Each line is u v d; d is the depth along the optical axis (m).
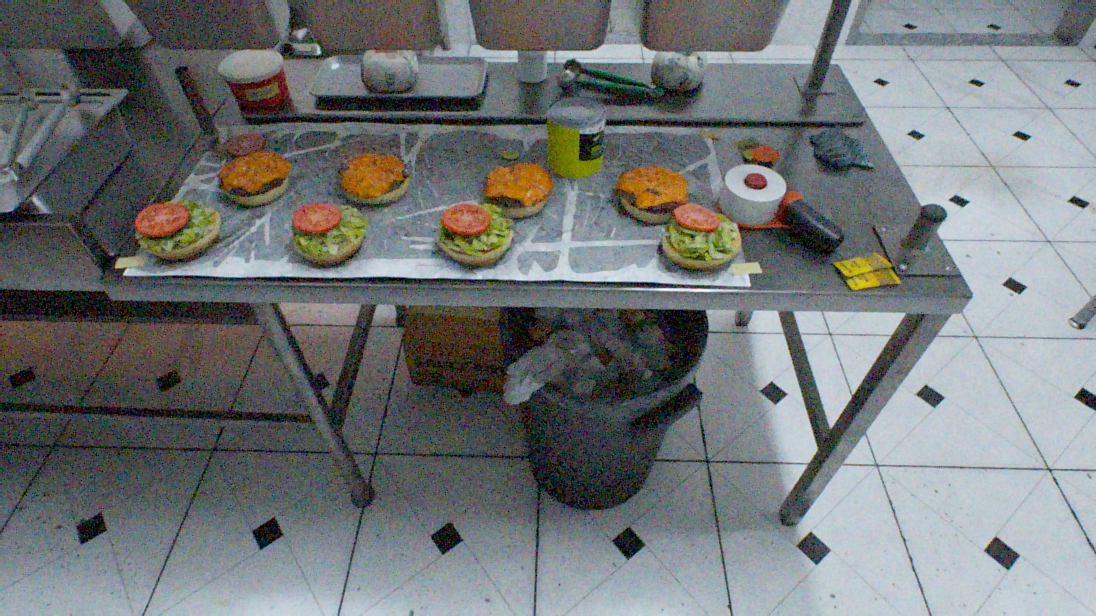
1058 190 2.432
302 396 1.232
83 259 0.954
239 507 1.603
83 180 1.054
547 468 1.480
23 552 1.531
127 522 1.579
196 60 1.416
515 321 1.341
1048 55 3.157
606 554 1.513
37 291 1.592
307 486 1.639
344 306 2.063
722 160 1.140
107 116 1.099
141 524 1.575
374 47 1.013
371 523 1.571
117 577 1.489
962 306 0.927
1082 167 2.529
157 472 1.670
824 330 1.974
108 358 1.929
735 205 0.996
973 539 1.529
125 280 0.949
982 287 2.091
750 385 1.838
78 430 1.759
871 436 1.721
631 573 1.483
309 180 1.110
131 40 1.437
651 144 1.175
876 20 3.443
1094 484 1.621
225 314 1.533
